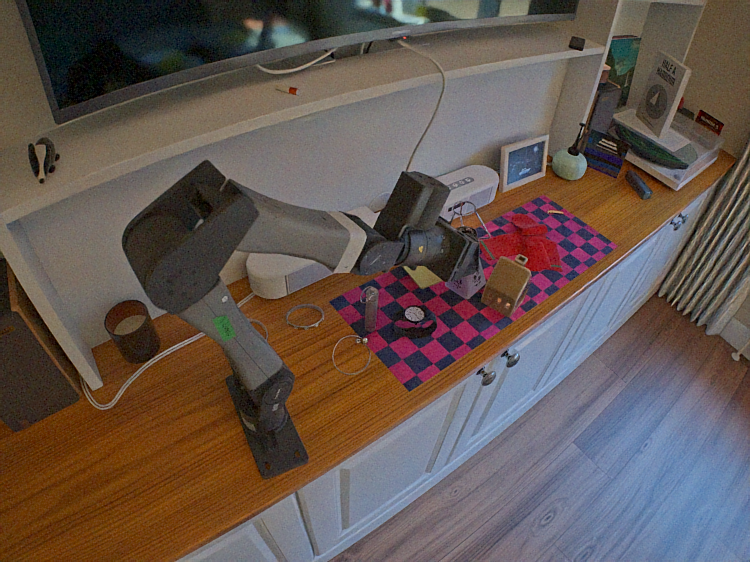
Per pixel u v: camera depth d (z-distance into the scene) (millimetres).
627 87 1538
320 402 726
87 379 677
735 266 1658
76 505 562
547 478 1388
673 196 1239
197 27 541
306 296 881
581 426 1523
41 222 569
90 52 471
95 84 501
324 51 808
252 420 636
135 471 615
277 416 655
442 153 1053
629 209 1165
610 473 1397
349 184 931
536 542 1240
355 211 960
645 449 1458
